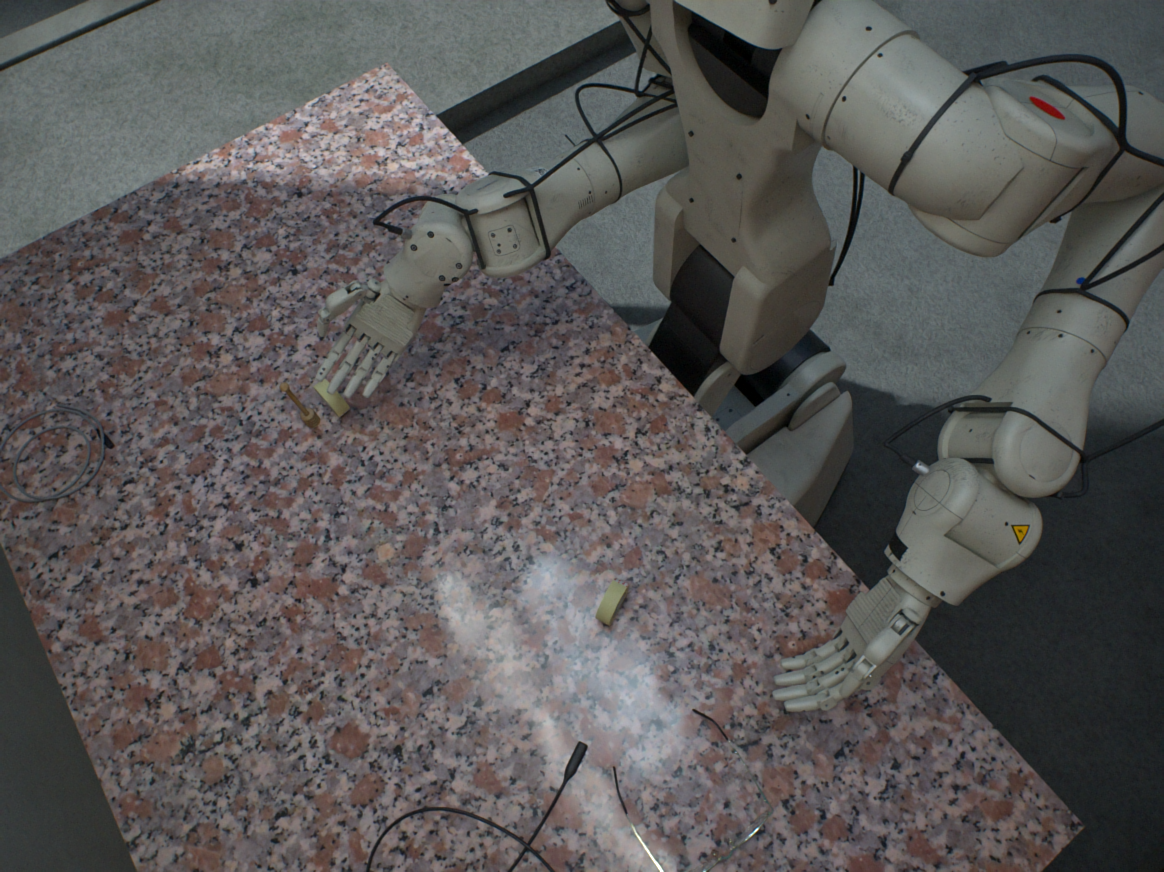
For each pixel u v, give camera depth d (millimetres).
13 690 1192
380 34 2319
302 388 1078
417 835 835
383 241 1185
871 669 662
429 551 972
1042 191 547
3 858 969
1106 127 554
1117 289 673
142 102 2224
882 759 855
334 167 1253
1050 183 543
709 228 884
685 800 843
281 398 1072
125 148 2147
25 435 1058
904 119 542
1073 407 661
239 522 995
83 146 2155
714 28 662
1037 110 532
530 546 971
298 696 901
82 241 1202
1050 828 821
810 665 766
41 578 970
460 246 834
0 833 990
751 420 1338
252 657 921
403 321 934
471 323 1116
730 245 866
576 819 838
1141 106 589
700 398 1115
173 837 840
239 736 883
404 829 838
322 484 1015
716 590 941
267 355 1103
